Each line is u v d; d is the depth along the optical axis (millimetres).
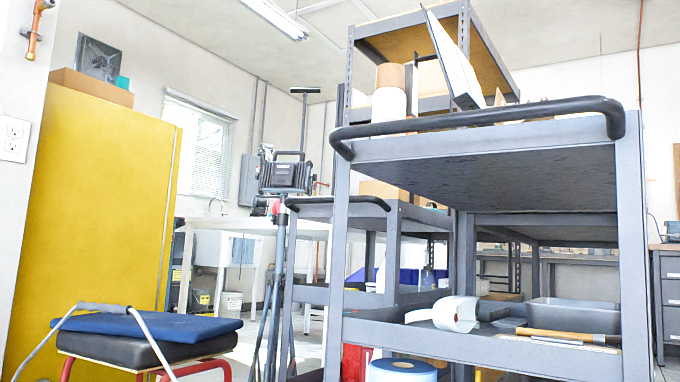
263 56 4744
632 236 571
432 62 2031
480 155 706
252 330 3840
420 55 2502
